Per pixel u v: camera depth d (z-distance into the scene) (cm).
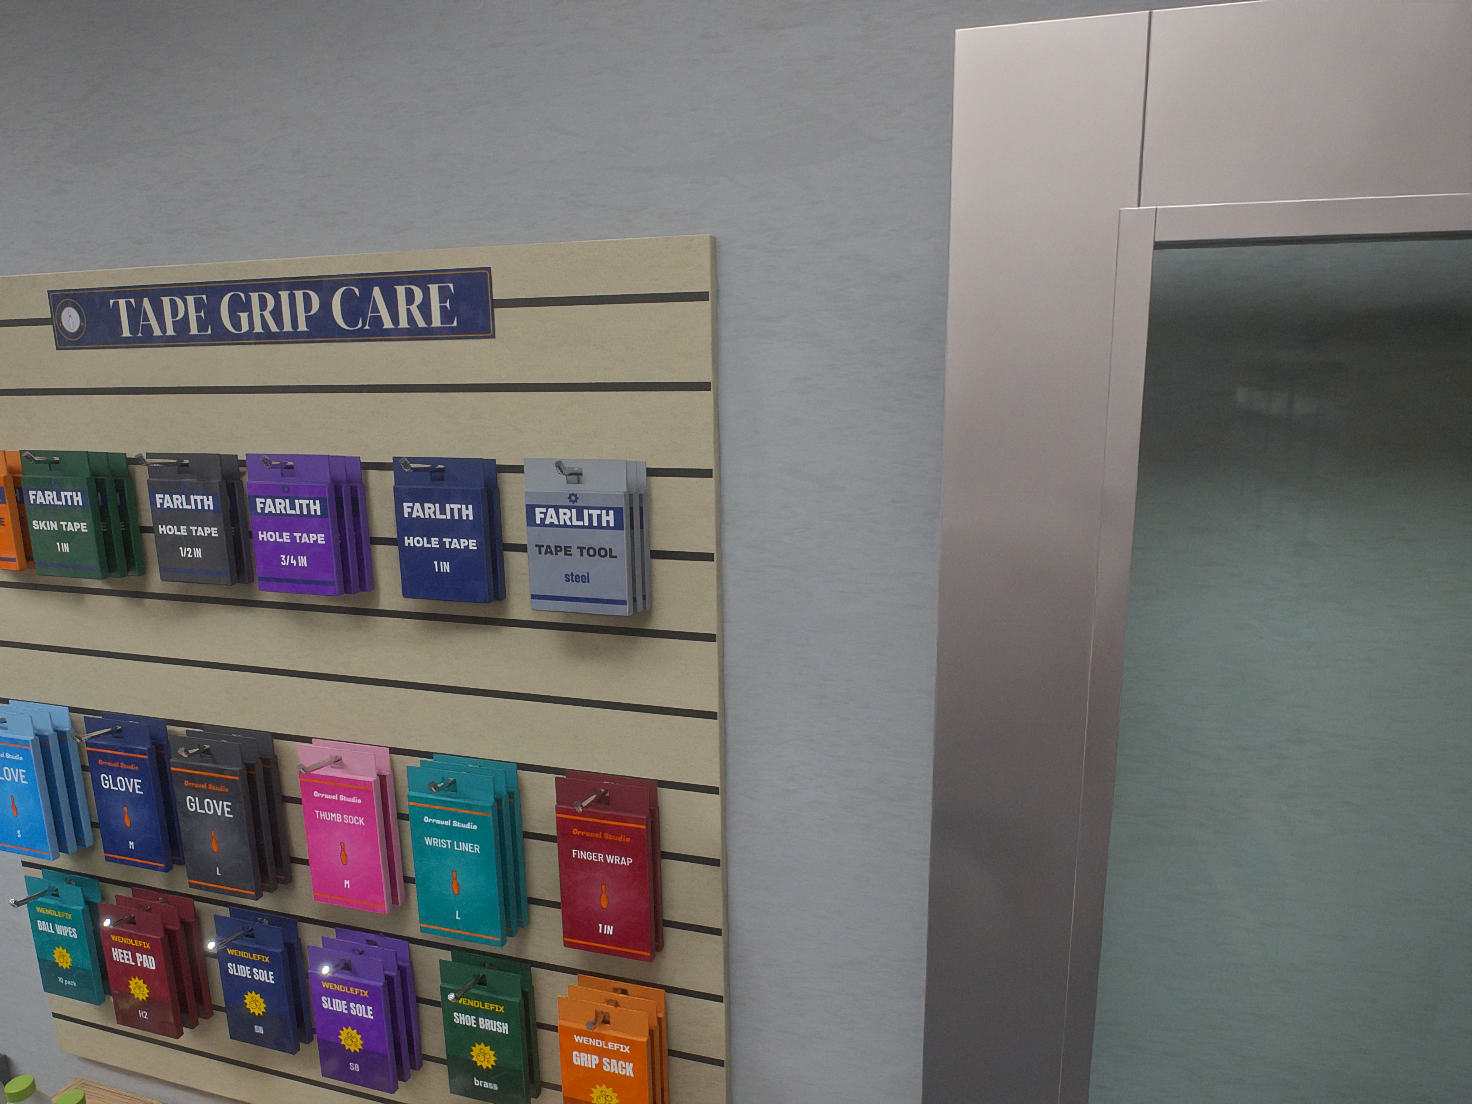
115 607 116.9
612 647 97.9
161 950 117.2
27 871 132.4
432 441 99.0
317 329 100.2
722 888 100.1
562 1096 112.4
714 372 89.4
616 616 97.0
